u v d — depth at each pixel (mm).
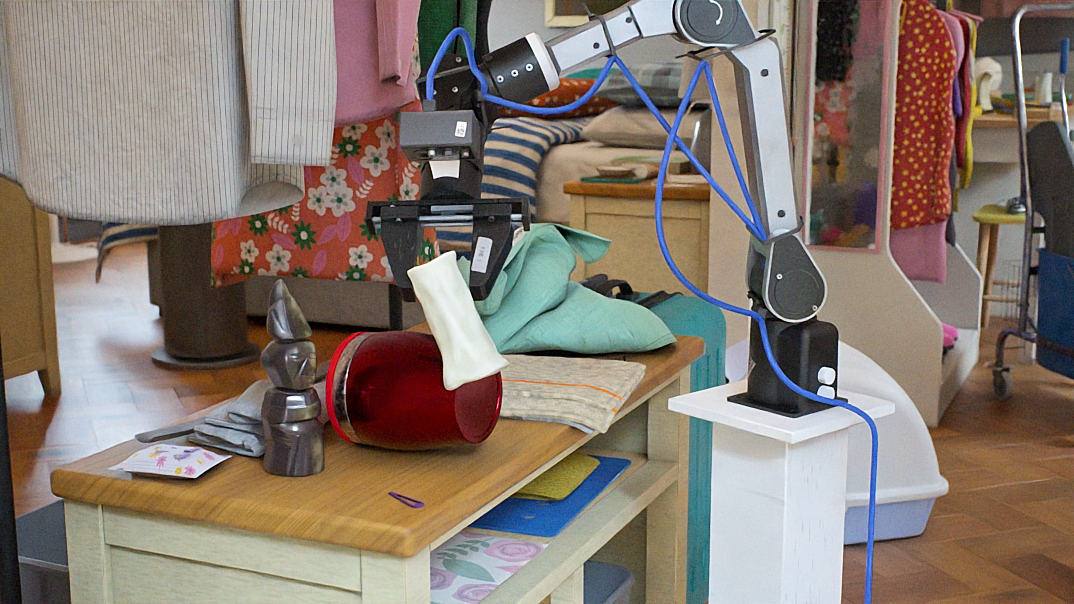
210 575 1298
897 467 2636
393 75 1859
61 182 1855
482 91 1321
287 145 1697
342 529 1195
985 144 3995
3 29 1892
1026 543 2666
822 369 1404
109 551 1343
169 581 1320
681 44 6460
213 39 1709
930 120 3381
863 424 2612
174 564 1313
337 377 1348
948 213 3402
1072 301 3393
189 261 3985
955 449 3251
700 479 2179
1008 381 3639
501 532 1611
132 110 1796
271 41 1677
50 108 1840
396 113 2153
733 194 3222
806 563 1442
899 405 2633
